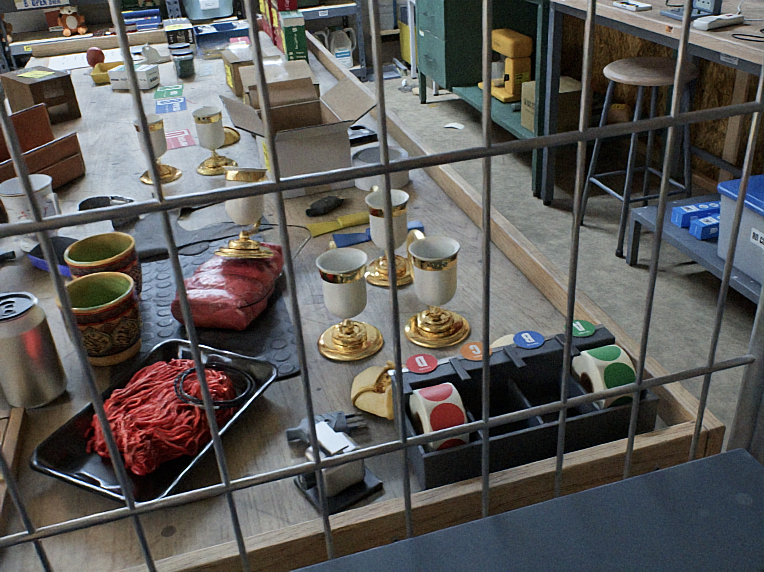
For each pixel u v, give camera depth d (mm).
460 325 908
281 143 1259
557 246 2929
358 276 837
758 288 2153
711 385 2131
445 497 626
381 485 694
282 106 1437
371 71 5440
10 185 1187
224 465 472
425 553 506
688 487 542
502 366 737
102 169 1507
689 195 2801
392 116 1555
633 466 669
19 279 1111
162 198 381
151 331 954
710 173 3299
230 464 736
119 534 667
